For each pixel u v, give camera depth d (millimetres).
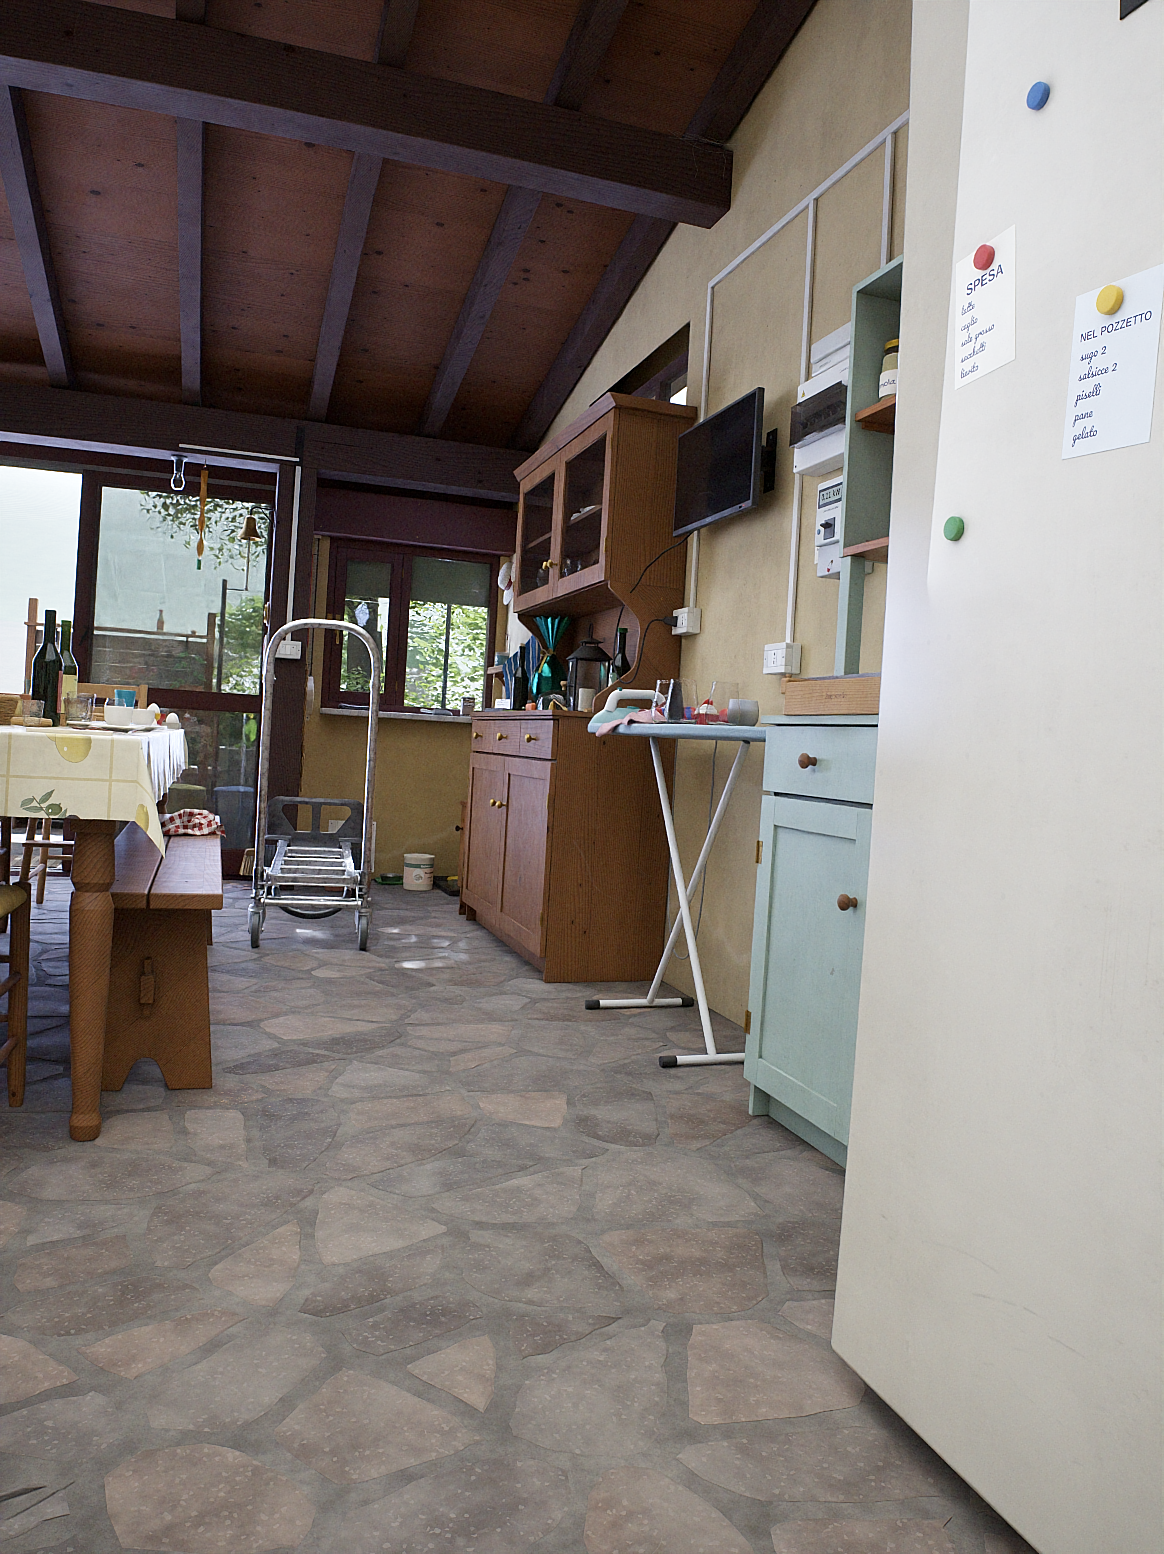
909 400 1286
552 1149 2096
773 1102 2349
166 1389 1239
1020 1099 1053
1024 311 1097
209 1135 2047
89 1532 996
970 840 1147
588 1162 2045
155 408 4908
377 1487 1101
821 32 2929
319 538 5612
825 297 2864
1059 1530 958
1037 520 1070
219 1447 1143
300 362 4919
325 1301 1470
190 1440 1151
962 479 1185
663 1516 1080
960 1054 1143
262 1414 1209
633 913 3645
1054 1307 989
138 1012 2256
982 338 1159
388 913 4730
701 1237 1745
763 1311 1519
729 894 3247
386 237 4093
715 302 3534
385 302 4497
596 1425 1231
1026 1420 1011
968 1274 1107
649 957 3671
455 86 3150
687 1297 1545
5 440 4860
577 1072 2605
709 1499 1113
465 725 5922
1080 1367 953
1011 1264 1048
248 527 5127
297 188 3813
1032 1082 1039
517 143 3220
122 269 4215
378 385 5133
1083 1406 945
